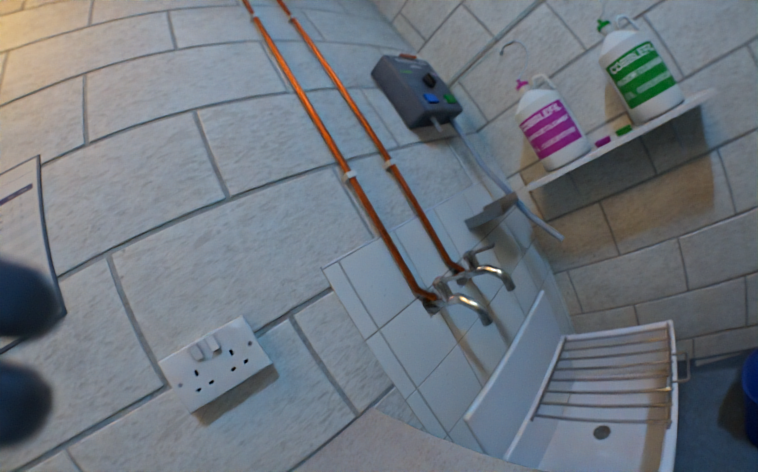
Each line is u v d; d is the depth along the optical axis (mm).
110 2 299
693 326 511
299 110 527
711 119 319
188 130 382
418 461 241
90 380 199
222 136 416
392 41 867
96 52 281
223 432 282
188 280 327
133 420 217
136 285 281
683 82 343
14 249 160
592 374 736
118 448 186
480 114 889
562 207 809
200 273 340
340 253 478
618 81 422
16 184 170
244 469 273
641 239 620
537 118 609
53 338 180
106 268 259
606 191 667
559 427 640
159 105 358
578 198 751
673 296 567
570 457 508
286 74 522
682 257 517
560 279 915
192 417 267
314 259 448
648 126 393
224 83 445
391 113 689
